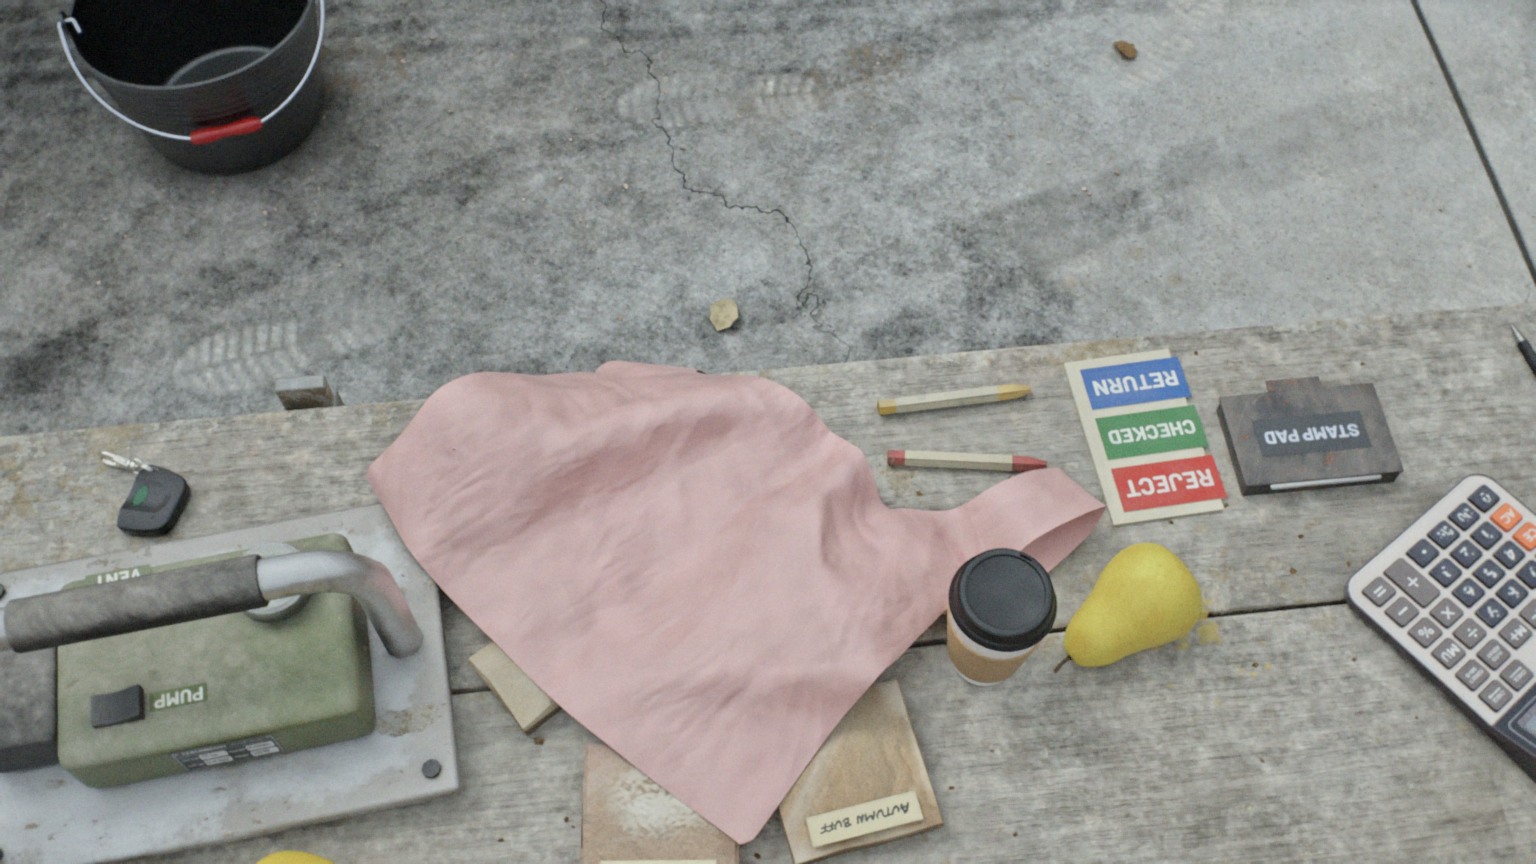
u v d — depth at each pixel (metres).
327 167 2.178
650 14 2.339
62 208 2.134
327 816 0.914
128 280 2.075
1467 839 0.942
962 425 1.084
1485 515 1.040
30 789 0.916
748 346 2.041
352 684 0.900
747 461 1.034
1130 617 0.958
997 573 0.910
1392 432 1.088
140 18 2.160
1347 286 2.108
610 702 0.940
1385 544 1.043
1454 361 1.119
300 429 1.072
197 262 2.092
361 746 0.935
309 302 2.062
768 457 1.034
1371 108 2.272
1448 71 2.321
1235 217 2.165
